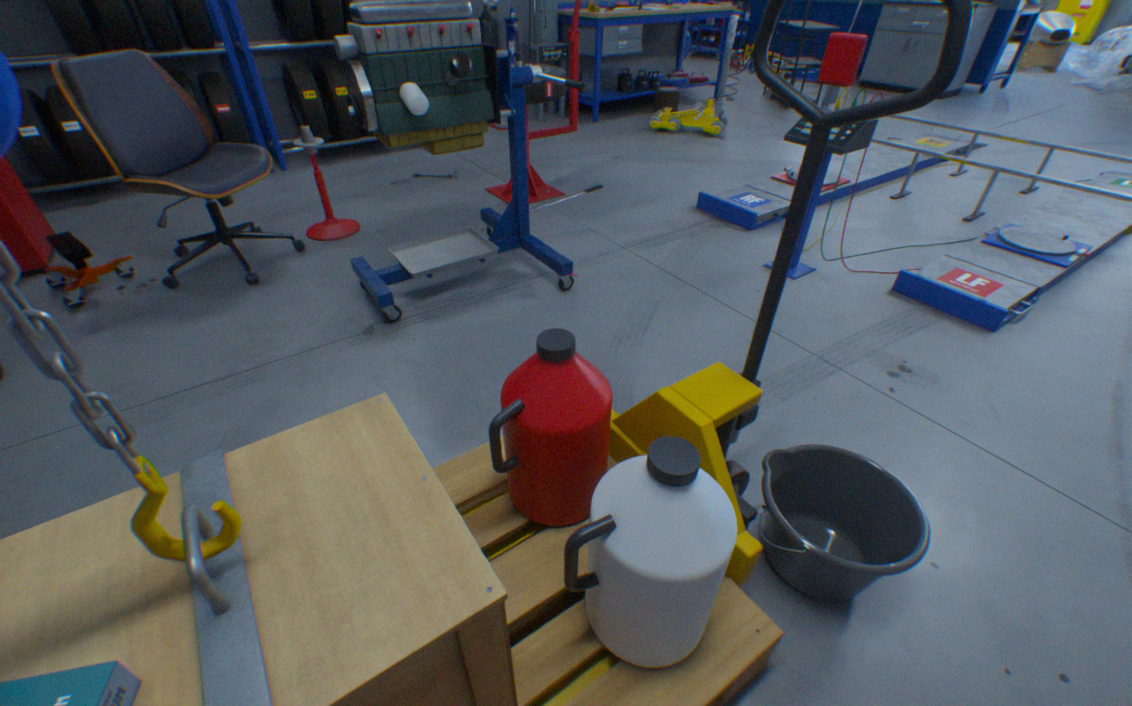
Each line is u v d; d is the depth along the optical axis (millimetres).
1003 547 1336
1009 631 1168
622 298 2352
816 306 2287
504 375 1912
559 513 1189
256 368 1954
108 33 2978
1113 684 1080
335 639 603
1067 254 2487
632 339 2092
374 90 1777
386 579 662
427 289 2428
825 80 876
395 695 642
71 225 3065
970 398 1796
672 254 2709
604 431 1106
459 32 1847
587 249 2763
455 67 1772
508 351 2032
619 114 5296
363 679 569
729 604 1077
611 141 4475
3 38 3122
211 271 2586
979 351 2014
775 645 1056
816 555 1069
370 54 1730
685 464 776
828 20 7027
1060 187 3488
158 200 3390
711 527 800
